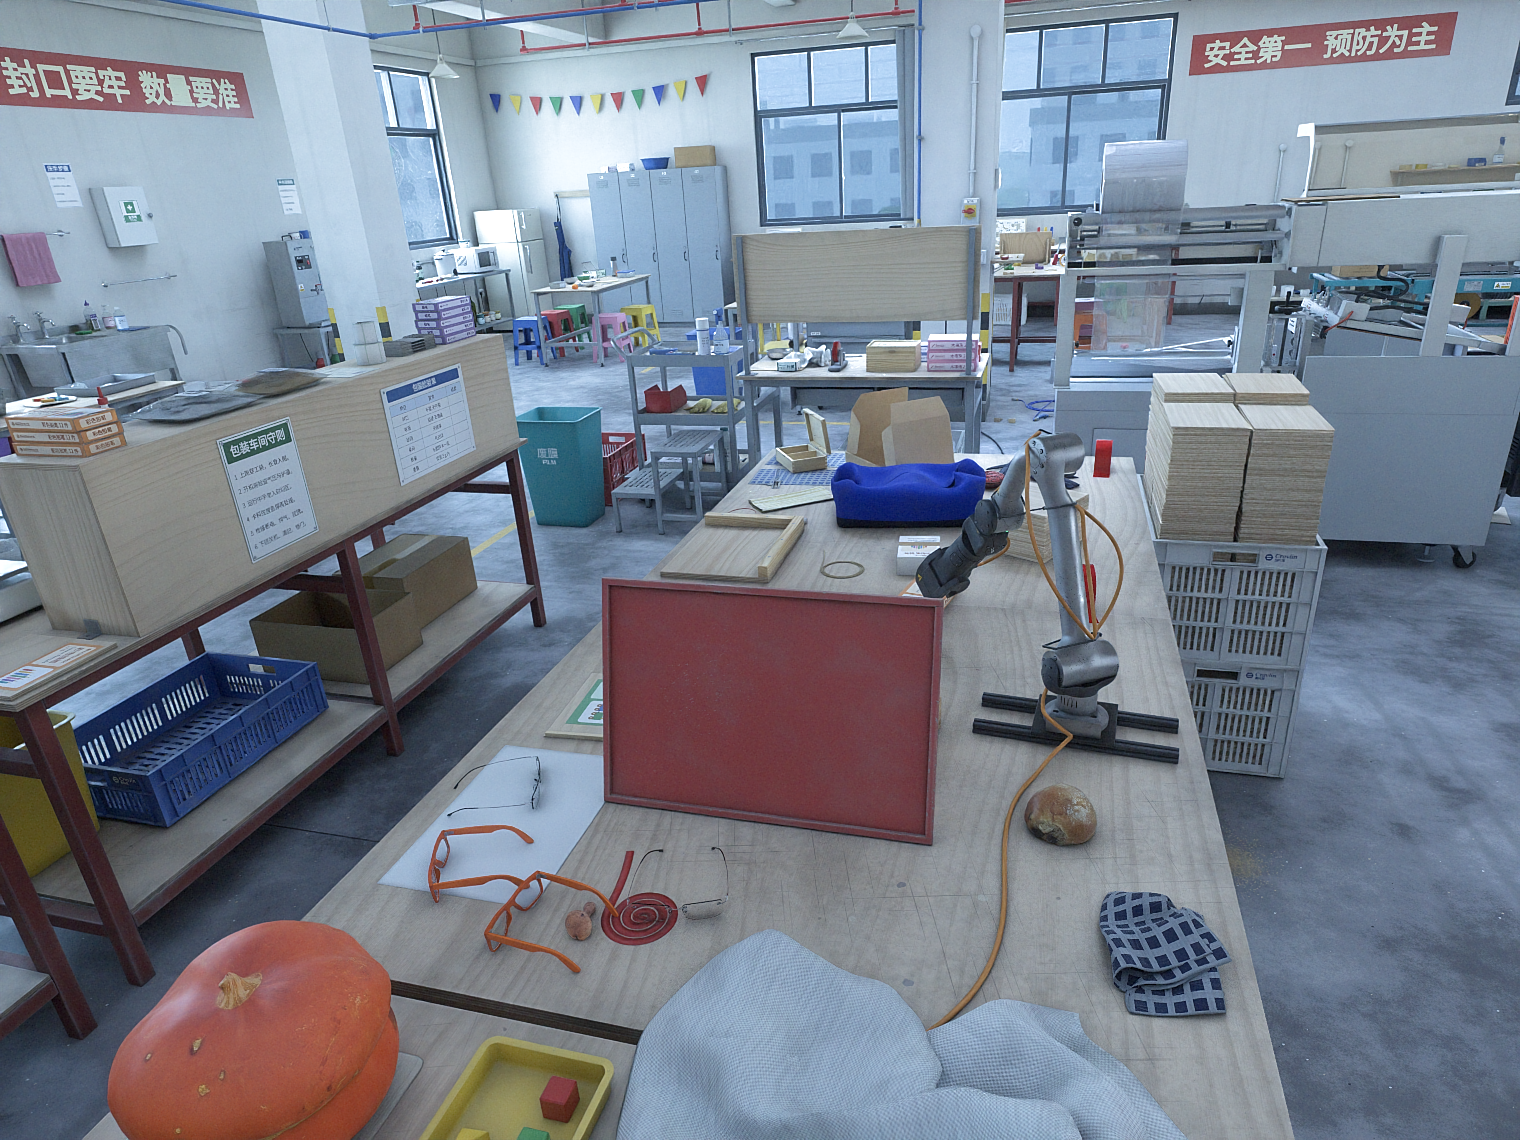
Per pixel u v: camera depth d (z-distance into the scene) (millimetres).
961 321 6319
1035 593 2130
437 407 3058
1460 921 2150
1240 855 2389
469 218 11513
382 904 1304
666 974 1162
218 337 8145
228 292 8217
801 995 1072
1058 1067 963
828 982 1076
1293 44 9217
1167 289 10282
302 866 2543
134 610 2074
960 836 1372
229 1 8058
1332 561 4042
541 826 1444
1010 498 1665
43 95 6637
